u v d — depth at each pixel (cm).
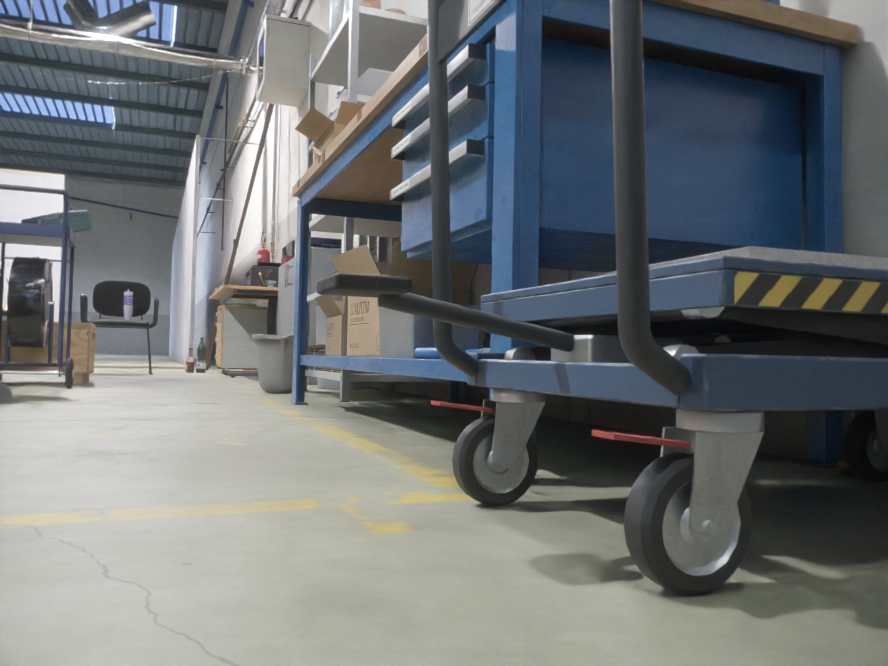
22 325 371.6
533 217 122.7
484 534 86.2
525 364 91.3
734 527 66.9
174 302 1605.7
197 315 2232.9
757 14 139.7
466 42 142.8
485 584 67.3
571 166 135.7
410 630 55.7
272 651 51.3
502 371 97.1
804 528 92.6
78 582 65.5
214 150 1807.4
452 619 58.2
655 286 71.4
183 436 178.5
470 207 137.8
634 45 62.1
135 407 265.0
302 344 302.8
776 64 143.9
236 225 1266.5
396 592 64.5
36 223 392.1
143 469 128.1
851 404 67.8
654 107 143.1
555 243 150.2
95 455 142.8
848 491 120.1
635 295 61.5
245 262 1125.6
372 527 88.6
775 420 166.4
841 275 67.8
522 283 121.6
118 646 51.6
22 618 56.6
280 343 364.9
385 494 109.6
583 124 136.9
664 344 85.3
